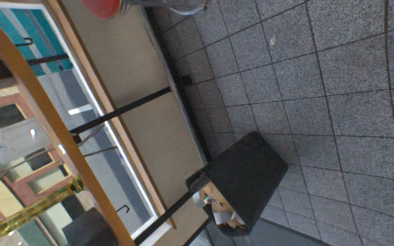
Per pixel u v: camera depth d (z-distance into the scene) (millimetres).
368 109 863
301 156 1185
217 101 1454
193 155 1705
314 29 867
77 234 920
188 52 1438
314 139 1085
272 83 1106
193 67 1469
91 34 1249
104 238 922
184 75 1578
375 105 842
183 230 1625
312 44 896
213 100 1478
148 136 1458
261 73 1123
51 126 742
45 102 733
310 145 1116
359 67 821
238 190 1041
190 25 1319
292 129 1147
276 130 1222
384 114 838
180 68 1574
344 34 808
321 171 1140
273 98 1141
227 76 1292
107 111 1386
